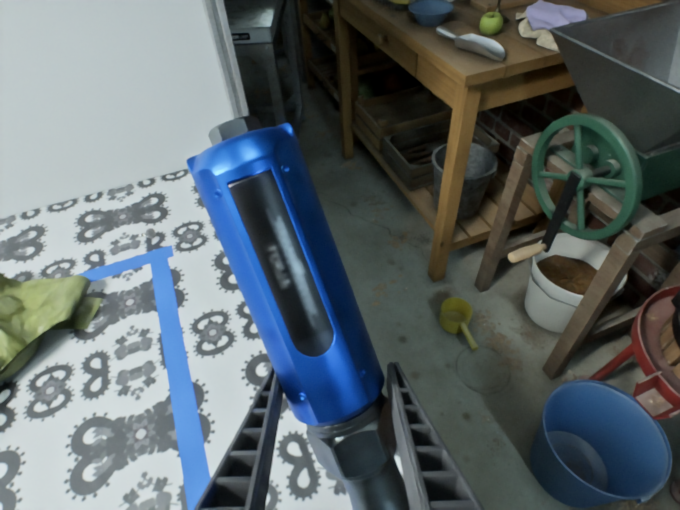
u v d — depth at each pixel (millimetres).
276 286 152
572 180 996
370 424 172
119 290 640
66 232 735
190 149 821
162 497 445
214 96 771
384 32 1460
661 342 1063
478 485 1206
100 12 625
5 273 676
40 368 556
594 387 1131
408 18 1338
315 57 2846
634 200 877
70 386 537
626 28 1026
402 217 1978
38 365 560
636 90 845
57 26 617
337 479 448
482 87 1150
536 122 1736
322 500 435
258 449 140
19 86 648
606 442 1202
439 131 2035
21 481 463
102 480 459
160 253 688
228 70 727
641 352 1031
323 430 171
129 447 481
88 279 621
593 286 1101
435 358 1481
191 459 469
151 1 640
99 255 693
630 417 1109
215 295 624
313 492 440
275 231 148
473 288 1678
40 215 770
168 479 456
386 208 2027
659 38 1059
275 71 1670
